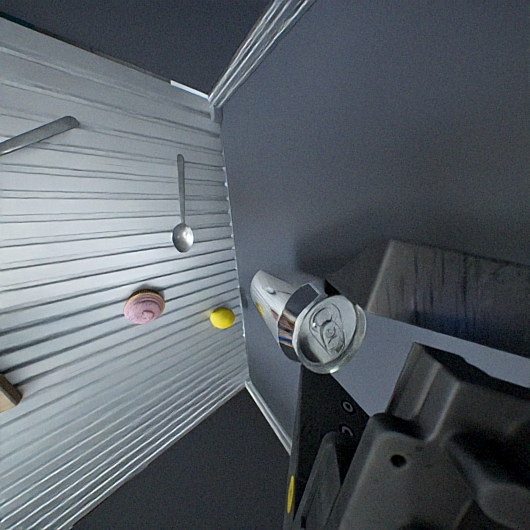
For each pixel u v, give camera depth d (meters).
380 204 0.152
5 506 0.269
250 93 0.244
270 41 0.189
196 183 0.339
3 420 0.244
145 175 0.278
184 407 0.450
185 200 0.324
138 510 0.361
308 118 0.185
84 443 0.319
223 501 0.370
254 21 0.185
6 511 0.272
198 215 0.347
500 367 0.120
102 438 0.337
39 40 0.188
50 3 0.165
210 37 0.201
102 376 0.310
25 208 0.210
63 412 0.289
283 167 0.231
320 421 0.082
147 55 0.223
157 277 0.330
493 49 0.092
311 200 0.209
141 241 0.296
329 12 0.146
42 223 0.222
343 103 0.155
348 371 0.233
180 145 0.306
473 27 0.095
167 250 0.326
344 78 0.150
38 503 0.297
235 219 0.381
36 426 0.271
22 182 0.204
